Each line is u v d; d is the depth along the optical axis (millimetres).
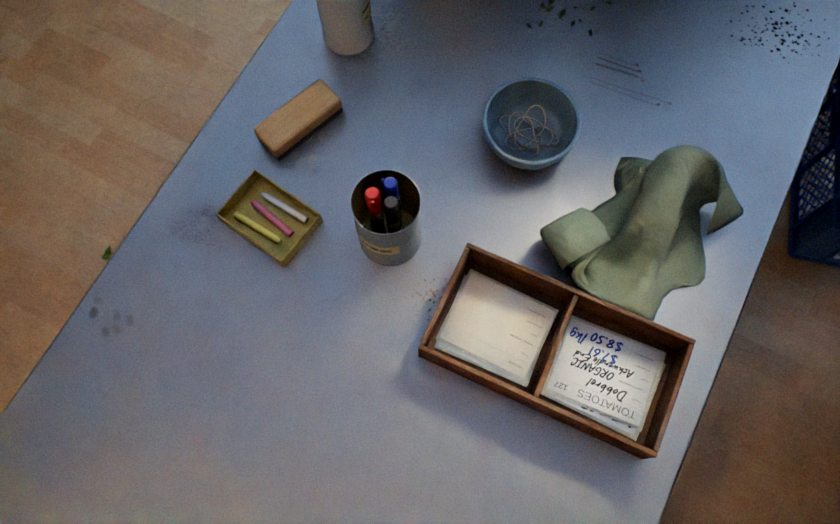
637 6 942
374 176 755
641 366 773
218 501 744
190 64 1976
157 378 788
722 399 1650
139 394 782
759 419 1633
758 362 1677
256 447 761
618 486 742
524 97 881
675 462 749
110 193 1849
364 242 778
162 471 755
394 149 877
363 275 824
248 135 887
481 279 809
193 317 810
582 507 736
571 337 785
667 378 766
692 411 767
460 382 781
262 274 826
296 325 805
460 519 734
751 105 890
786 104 890
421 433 763
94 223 1822
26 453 763
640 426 752
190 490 748
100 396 782
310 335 801
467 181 861
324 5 834
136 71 1971
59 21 2031
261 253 835
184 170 872
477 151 875
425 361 789
